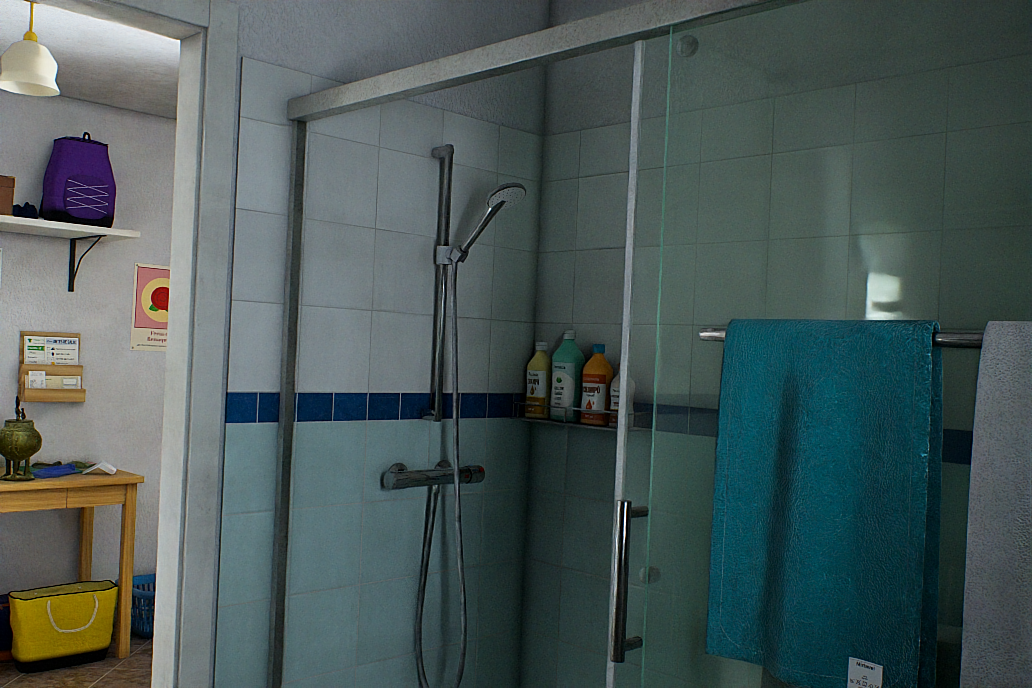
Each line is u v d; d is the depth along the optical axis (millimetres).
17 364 4402
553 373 2646
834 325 1213
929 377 1124
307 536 2315
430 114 2535
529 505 2820
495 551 2745
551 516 2758
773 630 1248
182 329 2120
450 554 2629
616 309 2616
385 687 2490
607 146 2657
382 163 2434
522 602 2826
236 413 2177
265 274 2217
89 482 4097
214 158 2118
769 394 1277
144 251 4791
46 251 4474
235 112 2162
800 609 1209
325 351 2334
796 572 1214
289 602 2287
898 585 1144
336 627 2380
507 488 2770
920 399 1129
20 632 3983
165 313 4873
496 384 2728
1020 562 1057
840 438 1198
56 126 4487
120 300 4716
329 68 2328
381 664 2479
